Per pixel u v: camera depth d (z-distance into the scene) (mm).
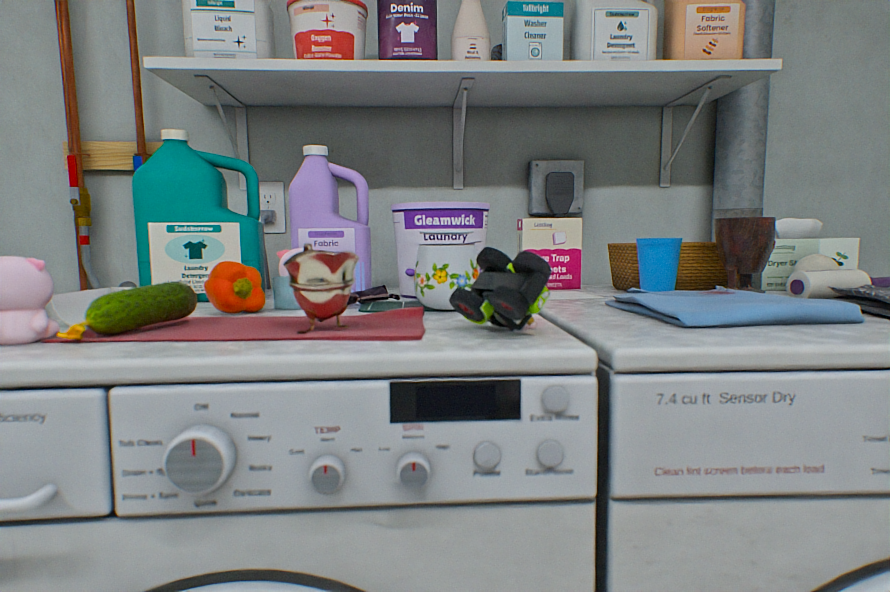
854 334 655
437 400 574
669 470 595
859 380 595
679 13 1188
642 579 612
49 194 1357
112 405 560
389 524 592
